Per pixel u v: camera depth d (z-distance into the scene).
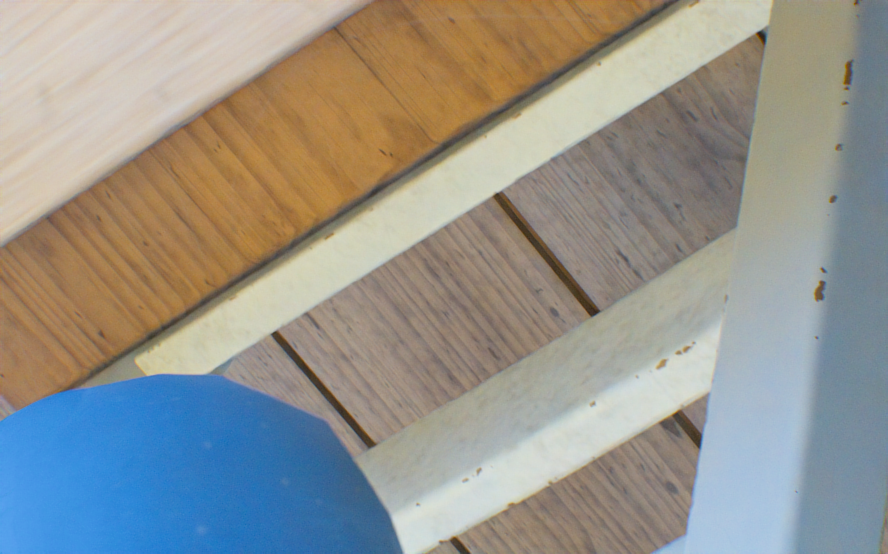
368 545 0.106
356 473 0.109
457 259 1.419
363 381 1.485
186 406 0.106
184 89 0.471
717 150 1.335
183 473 0.103
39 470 0.104
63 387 0.929
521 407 0.709
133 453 0.104
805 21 0.710
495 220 1.398
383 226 0.875
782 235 0.640
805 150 0.661
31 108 0.484
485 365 1.453
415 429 0.749
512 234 1.400
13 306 0.913
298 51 0.820
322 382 1.505
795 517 0.559
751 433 0.590
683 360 0.663
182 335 0.926
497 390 0.727
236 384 0.110
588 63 0.824
